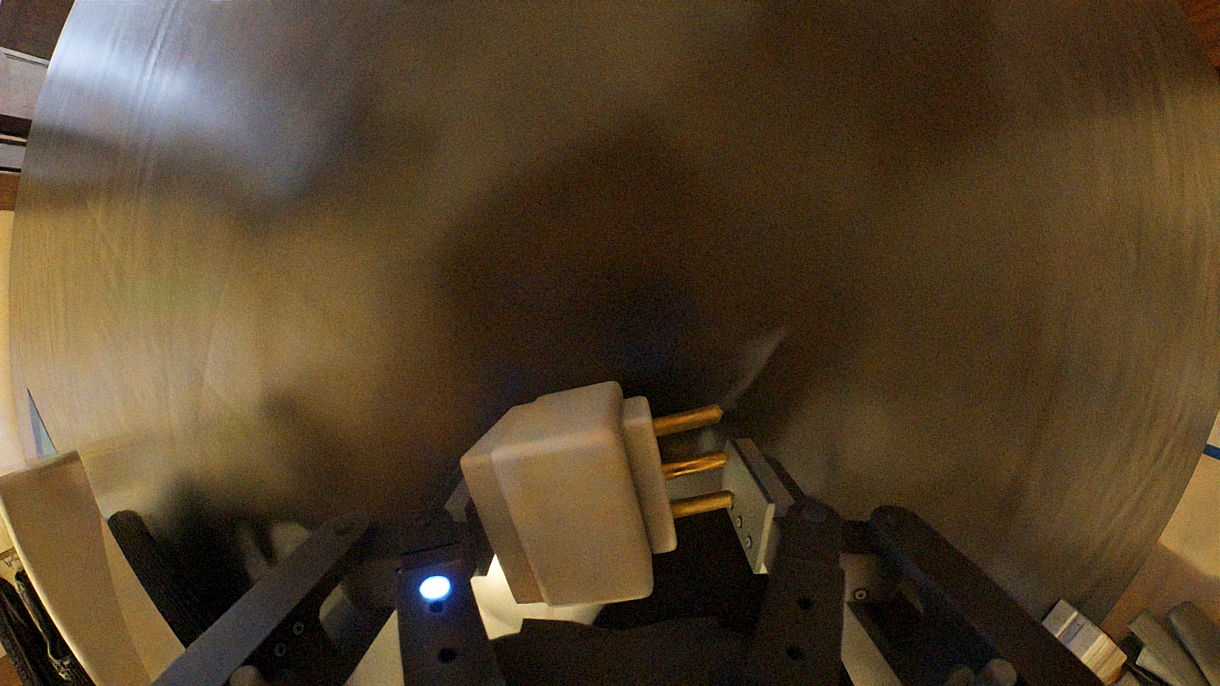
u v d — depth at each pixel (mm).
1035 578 122
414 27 111
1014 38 87
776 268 115
